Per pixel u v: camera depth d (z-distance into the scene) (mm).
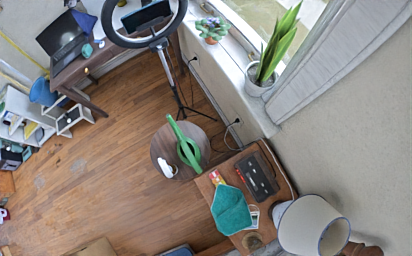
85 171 1371
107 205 1304
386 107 192
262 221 712
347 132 327
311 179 592
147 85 1552
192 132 872
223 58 712
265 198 674
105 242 1178
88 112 1412
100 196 1321
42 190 1310
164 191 1339
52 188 1321
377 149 245
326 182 496
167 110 1492
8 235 1067
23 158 1348
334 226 417
